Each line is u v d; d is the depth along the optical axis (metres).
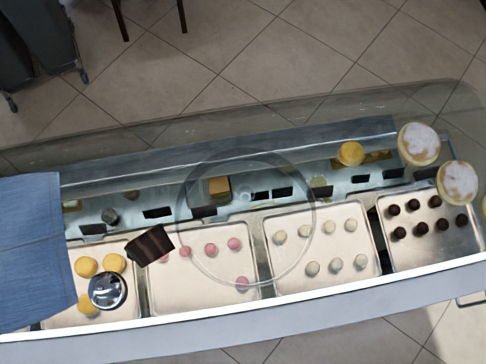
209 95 2.543
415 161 0.818
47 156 2.414
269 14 2.769
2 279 0.864
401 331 2.049
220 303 1.034
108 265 1.038
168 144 2.430
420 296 0.845
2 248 0.889
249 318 0.836
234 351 2.029
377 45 2.674
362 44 2.677
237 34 2.708
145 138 2.446
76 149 2.427
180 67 2.620
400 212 1.096
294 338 2.048
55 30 2.162
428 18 2.766
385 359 2.000
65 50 2.330
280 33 2.709
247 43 2.681
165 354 0.811
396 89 2.553
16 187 0.941
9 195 0.934
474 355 1.988
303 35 2.702
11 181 0.947
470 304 1.118
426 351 2.007
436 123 2.467
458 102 2.521
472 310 2.072
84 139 2.450
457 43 2.690
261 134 1.628
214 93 2.548
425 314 2.074
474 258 0.895
